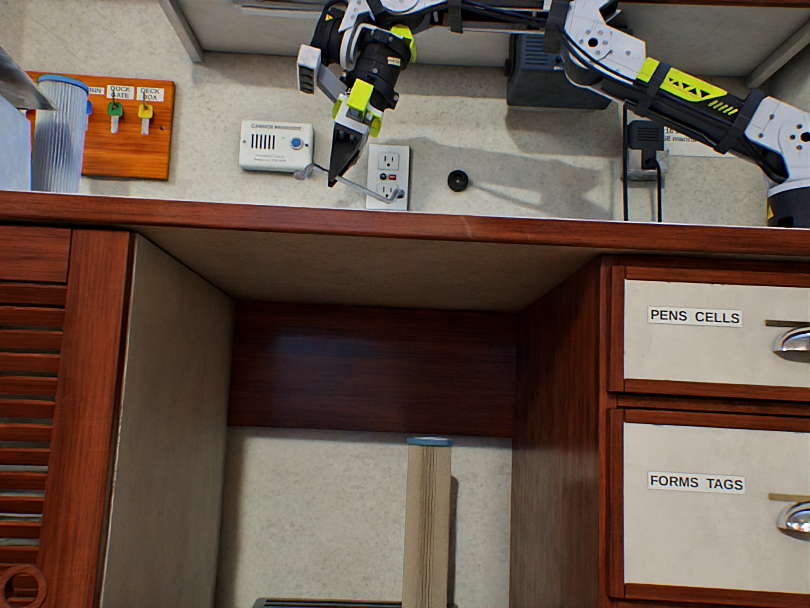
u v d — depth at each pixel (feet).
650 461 2.420
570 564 2.770
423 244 2.528
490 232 2.423
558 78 3.751
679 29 3.899
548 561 3.128
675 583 2.378
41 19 4.355
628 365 2.455
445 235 2.419
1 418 4.057
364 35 3.203
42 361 2.414
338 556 4.043
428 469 3.462
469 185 4.301
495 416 4.084
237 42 4.225
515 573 3.865
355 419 4.065
